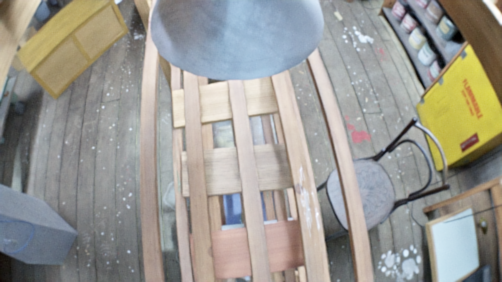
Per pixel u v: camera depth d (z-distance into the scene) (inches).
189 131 21.67
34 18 111.90
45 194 74.73
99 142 80.10
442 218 54.78
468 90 49.59
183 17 9.75
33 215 54.69
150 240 18.74
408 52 81.50
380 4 98.35
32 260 52.91
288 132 21.17
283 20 9.49
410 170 71.00
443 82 59.75
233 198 54.07
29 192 75.25
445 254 51.22
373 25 92.93
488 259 49.45
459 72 51.77
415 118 40.06
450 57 61.94
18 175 77.73
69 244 67.27
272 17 9.33
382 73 83.93
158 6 10.95
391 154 73.28
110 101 85.45
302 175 19.88
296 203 19.41
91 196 73.85
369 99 80.34
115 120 82.54
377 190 51.99
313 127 77.83
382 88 81.68
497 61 6.16
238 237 29.08
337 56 87.04
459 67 51.28
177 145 34.20
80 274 65.39
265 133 34.12
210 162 32.37
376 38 90.18
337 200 51.93
